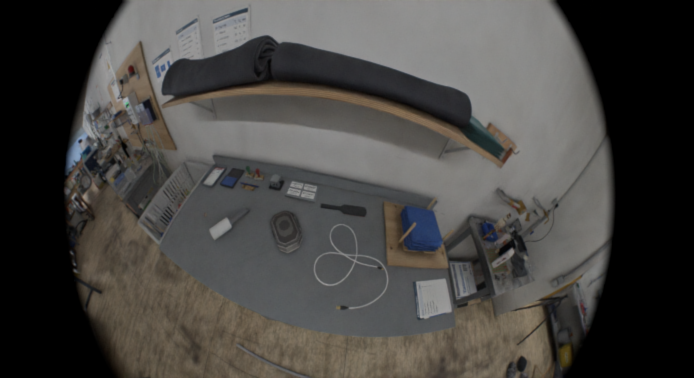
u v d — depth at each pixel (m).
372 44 0.372
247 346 0.798
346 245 0.624
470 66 0.321
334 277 0.533
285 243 0.528
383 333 0.417
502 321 0.956
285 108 0.572
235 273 0.463
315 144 0.686
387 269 0.577
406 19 0.289
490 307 1.120
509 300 0.902
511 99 0.317
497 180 0.614
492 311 1.080
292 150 0.723
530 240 0.827
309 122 0.611
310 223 0.664
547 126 0.269
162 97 0.452
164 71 0.343
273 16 0.310
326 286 0.507
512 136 0.417
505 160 0.491
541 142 0.340
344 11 0.304
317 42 0.385
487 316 1.051
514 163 0.502
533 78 0.198
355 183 0.787
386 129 0.587
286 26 0.341
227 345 0.744
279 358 0.808
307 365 0.816
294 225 0.578
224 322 0.856
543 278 0.528
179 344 0.540
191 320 0.736
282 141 0.691
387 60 0.402
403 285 0.537
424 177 0.722
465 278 1.118
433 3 0.223
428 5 0.234
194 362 0.516
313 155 0.731
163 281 0.801
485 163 0.571
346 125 0.603
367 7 0.286
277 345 0.873
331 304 0.469
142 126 0.559
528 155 0.430
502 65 0.254
